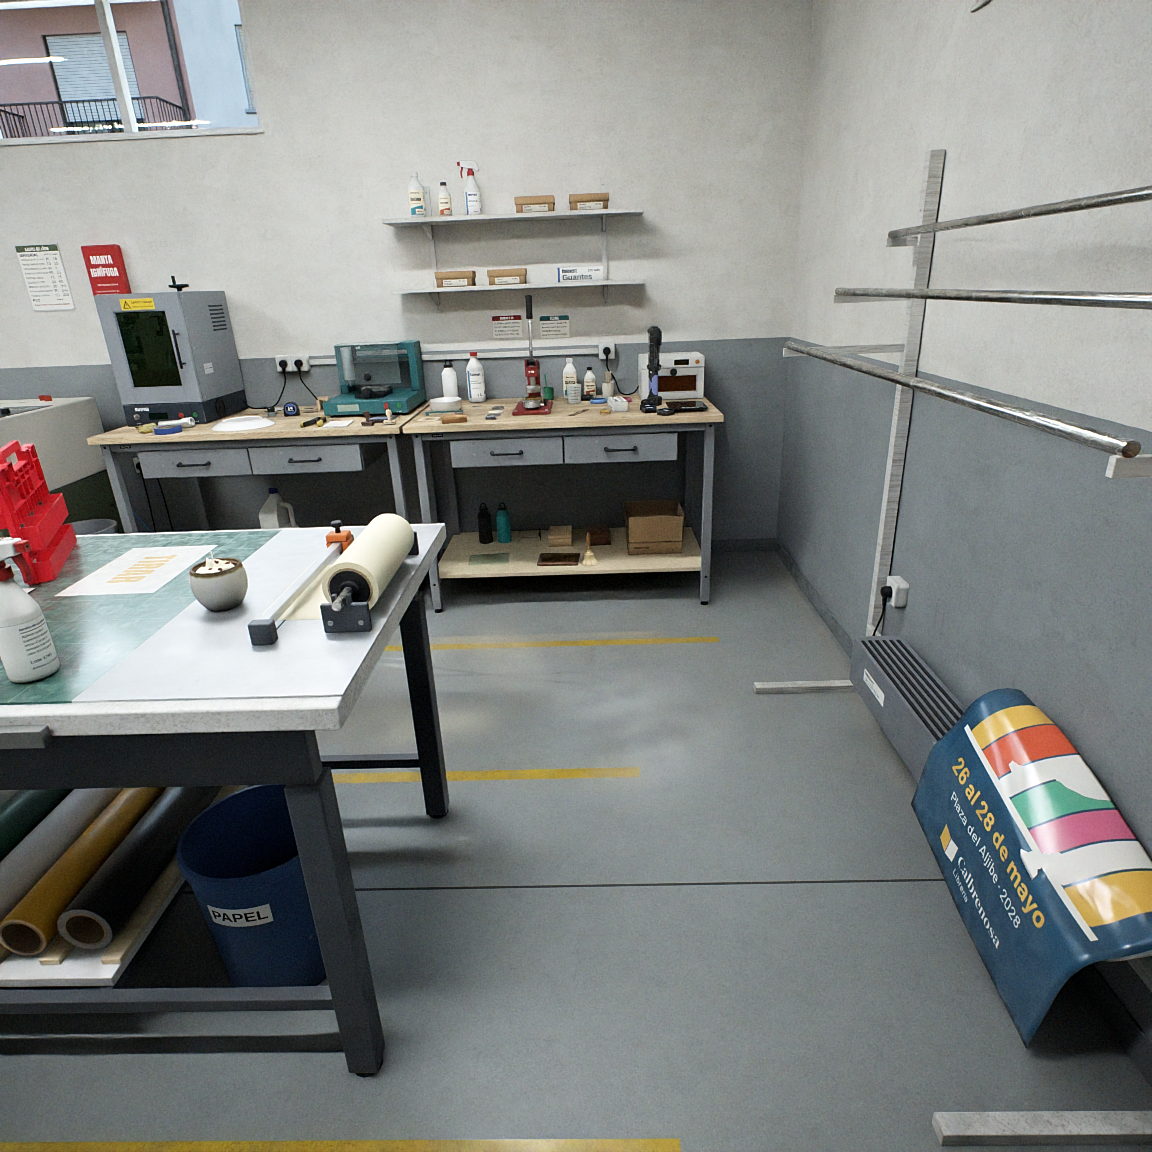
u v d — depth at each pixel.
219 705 1.101
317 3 3.226
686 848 2.003
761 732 2.498
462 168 3.354
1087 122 1.482
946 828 1.726
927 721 1.890
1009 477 1.796
